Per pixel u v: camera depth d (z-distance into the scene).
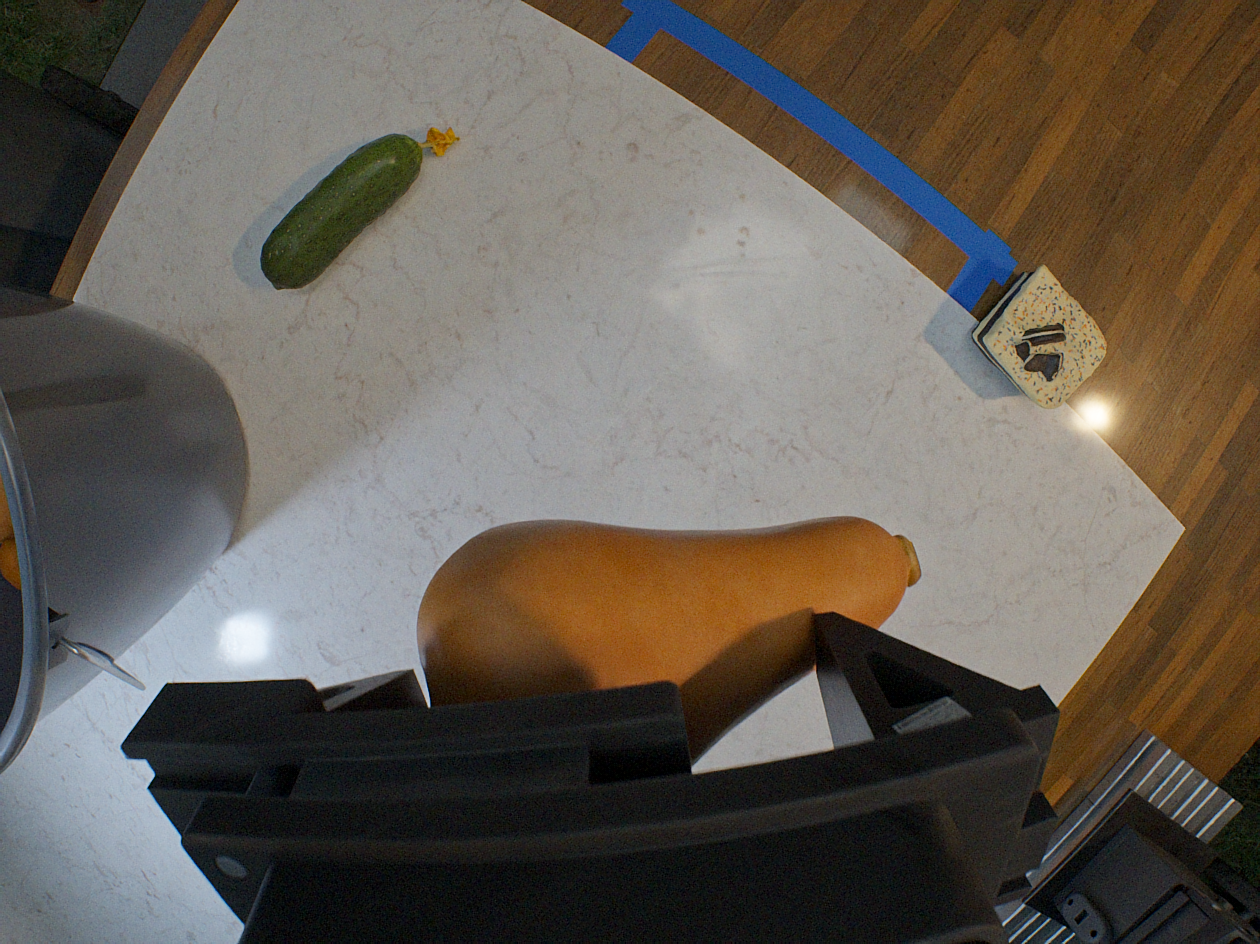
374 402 0.490
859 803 0.067
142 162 0.471
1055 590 0.487
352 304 0.481
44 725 0.557
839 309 0.466
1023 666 0.496
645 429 0.484
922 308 0.463
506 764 0.082
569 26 0.447
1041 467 0.474
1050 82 0.433
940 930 0.052
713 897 0.061
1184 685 0.495
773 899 0.060
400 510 0.500
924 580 0.490
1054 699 0.499
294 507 0.504
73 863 0.583
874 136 0.449
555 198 0.464
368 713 0.090
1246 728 0.499
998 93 0.438
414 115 0.459
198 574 0.437
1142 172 0.438
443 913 0.062
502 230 0.469
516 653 0.117
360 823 0.071
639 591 0.128
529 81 0.453
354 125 0.462
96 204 0.479
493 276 0.474
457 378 0.485
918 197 0.453
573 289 0.473
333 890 0.065
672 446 0.485
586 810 0.070
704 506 0.490
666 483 0.488
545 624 0.119
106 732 0.552
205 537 0.422
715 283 0.468
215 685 0.098
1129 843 0.454
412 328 0.481
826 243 0.460
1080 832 0.491
